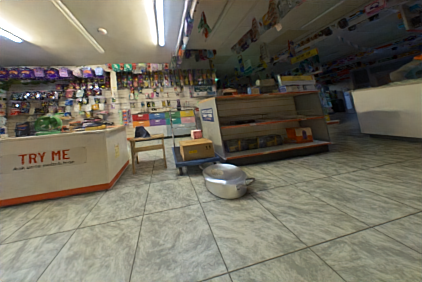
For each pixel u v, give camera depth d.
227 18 2.216
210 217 0.641
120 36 1.933
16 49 2.046
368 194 0.709
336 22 2.420
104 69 2.873
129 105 3.257
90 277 0.434
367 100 1.731
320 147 1.368
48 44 1.985
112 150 1.087
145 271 0.438
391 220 0.549
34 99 2.774
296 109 1.670
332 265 0.413
